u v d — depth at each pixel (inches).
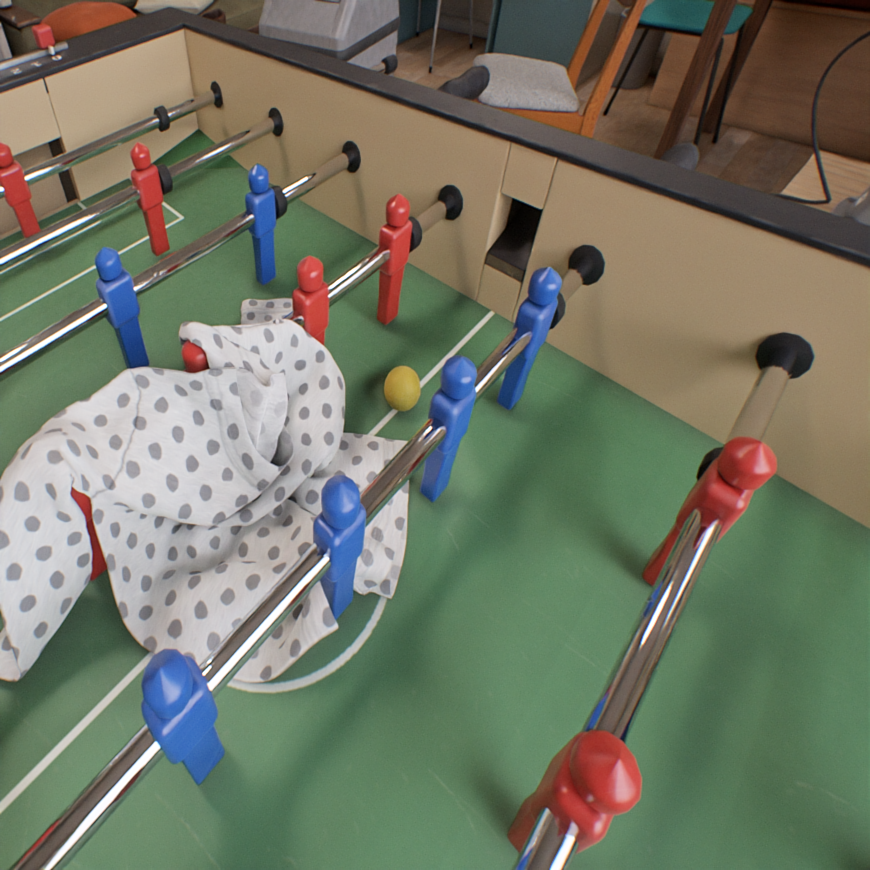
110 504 13.01
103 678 13.26
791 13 83.66
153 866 10.82
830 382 13.66
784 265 13.40
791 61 85.89
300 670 13.05
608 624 13.22
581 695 12.25
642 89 108.68
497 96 64.02
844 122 84.12
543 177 17.35
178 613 13.46
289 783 11.56
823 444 14.36
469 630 13.37
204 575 13.88
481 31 137.70
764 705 11.86
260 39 26.69
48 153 30.82
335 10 56.13
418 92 20.51
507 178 18.37
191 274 24.57
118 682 13.18
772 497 15.12
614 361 18.11
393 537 14.97
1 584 11.94
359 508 11.21
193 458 14.22
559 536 14.83
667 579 10.31
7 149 23.56
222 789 11.58
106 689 13.09
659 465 16.08
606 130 97.69
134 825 11.28
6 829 11.40
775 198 13.87
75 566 13.26
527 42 111.97
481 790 11.23
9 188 24.22
